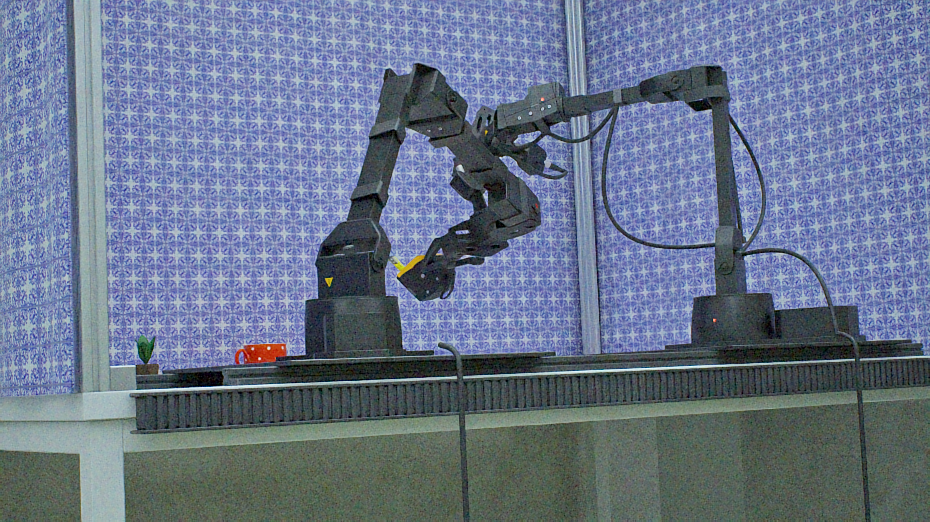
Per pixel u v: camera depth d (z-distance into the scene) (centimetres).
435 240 238.4
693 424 340.8
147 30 283.0
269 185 293.6
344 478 303.5
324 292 196.0
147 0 283.6
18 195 169.7
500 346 321.6
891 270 266.3
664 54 318.2
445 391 178.3
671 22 316.4
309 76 302.0
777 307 288.7
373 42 311.4
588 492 328.1
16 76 170.8
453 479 318.3
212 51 290.5
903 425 291.0
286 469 296.4
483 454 323.3
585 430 329.2
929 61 259.5
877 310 268.7
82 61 159.9
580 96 242.6
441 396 178.0
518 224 232.2
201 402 160.6
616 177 328.8
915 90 262.2
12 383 170.4
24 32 169.8
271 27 297.4
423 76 208.8
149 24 283.3
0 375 177.5
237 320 288.0
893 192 266.0
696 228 308.6
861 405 211.4
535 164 257.2
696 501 339.8
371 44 310.9
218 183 288.6
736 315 227.2
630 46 325.8
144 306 277.4
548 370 192.4
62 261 157.6
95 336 158.5
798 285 285.7
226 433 166.2
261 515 292.4
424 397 176.6
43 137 165.8
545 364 192.7
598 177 335.6
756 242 295.2
